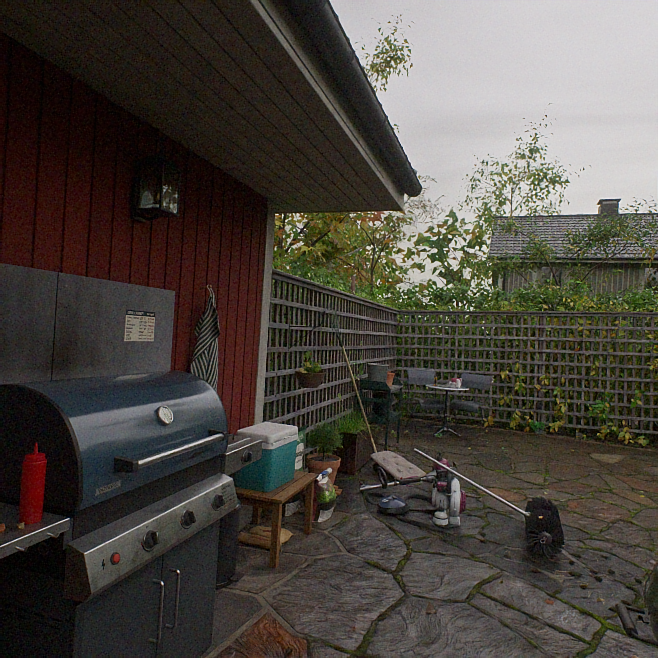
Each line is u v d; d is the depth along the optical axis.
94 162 2.178
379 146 2.836
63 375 2.059
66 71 2.008
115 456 1.518
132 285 2.408
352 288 7.245
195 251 2.924
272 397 4.095
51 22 1.683
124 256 2.376
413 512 4.150
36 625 1.448
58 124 1.996
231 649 2.259
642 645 2.501
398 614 2.622
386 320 8.125
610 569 3.305
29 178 1.890
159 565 1.746
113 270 2.314
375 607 2.677
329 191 3.452
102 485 1.465
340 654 2.269
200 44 1.750
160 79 2.019
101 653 1.508
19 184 1.853
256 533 3.360
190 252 2.868
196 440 1.915
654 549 3.714
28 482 1.314
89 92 2.133
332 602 2.699
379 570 3.095
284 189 3.471
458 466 5.752
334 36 1.846
